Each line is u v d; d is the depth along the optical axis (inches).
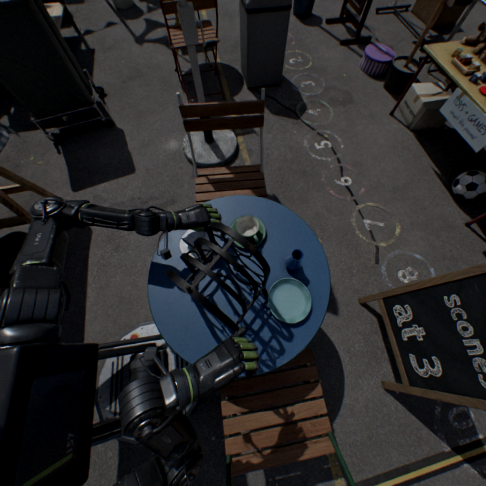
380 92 93.08
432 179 75.43
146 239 64.62
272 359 27.92
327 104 89.26
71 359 19.77
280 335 29.04
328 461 45.85
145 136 80.59
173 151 78.05
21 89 63.50
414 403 50.11
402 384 46.68
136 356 40.06
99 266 61.16
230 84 93.18
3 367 14.99
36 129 80.88
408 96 83.74
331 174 75.42
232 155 75.65
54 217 25.50
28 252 21.76
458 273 36.89
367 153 79.49
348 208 70.19
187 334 28.86
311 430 33.35
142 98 88.65
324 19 115.56
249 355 17.87
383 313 51.17
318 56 102.41
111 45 102.57
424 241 66.16
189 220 27.70
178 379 15.24
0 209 67.56
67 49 70.33
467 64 64.07
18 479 14.06
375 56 92.85
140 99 88.39
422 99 78.55
